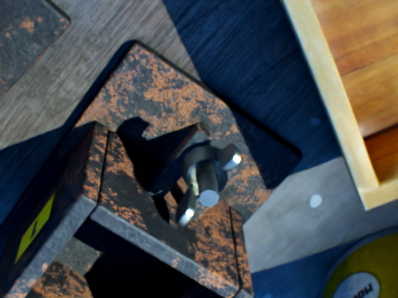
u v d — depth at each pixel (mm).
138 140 357
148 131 355
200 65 347
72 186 313
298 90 352
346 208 382
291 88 351
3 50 336
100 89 346
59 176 352
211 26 337
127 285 398
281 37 339
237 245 342
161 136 356
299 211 384
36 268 308
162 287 389
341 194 378
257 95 353
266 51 343
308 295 410
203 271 307
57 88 353
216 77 349
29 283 312
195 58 345
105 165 322
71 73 350
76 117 360
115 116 351
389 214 384
